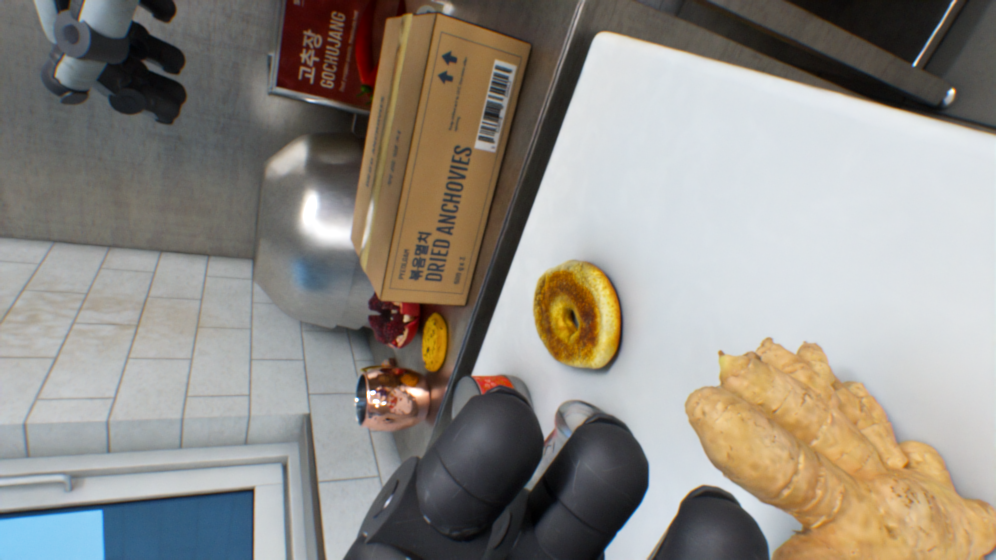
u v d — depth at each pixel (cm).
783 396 20.7
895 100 102.6
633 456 13.1
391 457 90.1
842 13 98.0
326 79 86.4
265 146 118.9
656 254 39.7
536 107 58.0
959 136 23.8
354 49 85.3
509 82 60.6
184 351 97.1
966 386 22.6
